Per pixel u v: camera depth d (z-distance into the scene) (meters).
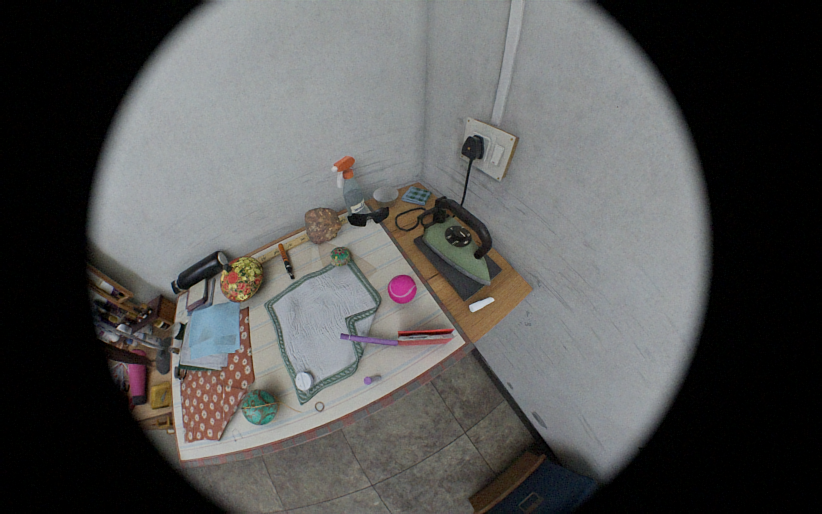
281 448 0.222
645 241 0.166
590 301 0.300
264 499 0.405
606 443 0.236
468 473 0.580
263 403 0.235
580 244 0.294
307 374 0.311
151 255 0.317
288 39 0.235
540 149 0.296
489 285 0.430
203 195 0.355
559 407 0.448
